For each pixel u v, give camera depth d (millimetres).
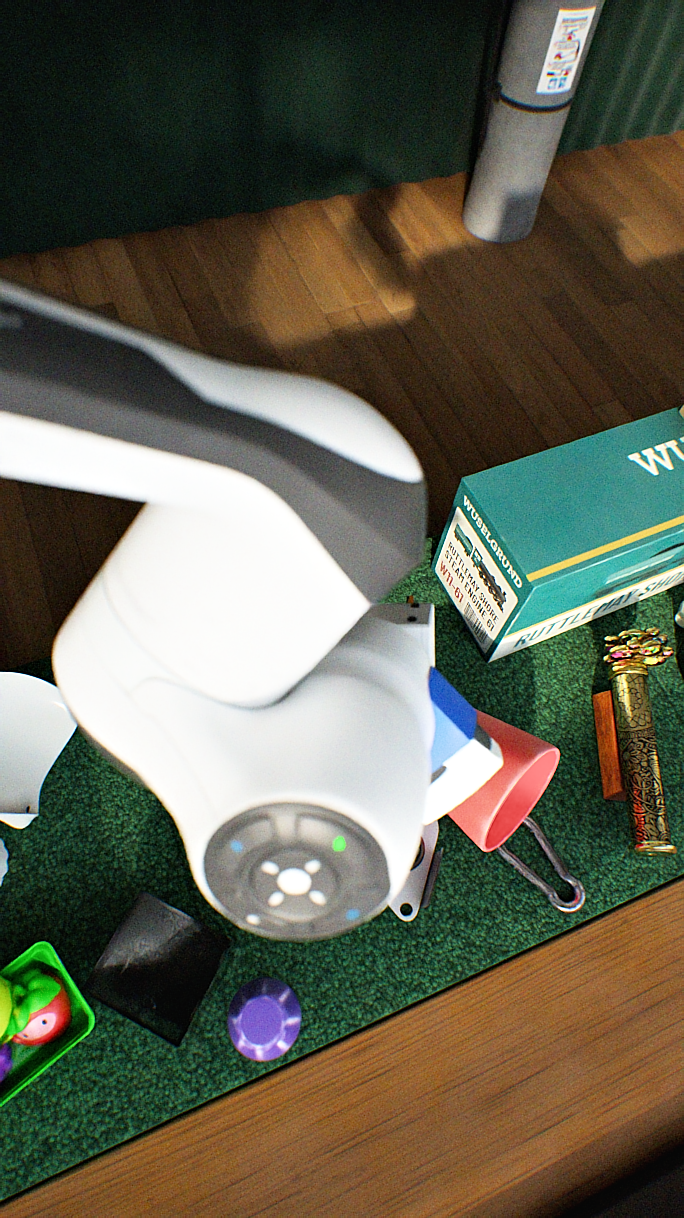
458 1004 550
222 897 246
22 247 1742
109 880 578
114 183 1694
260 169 1792
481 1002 552
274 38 1566
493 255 1920
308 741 252
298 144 1781
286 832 230
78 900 569
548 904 590
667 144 2235
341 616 258
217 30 1511
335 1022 540
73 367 164
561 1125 517
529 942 575
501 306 1823
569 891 595
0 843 580
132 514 1448
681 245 1992
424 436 1595
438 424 1615
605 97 1998
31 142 1556
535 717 668
